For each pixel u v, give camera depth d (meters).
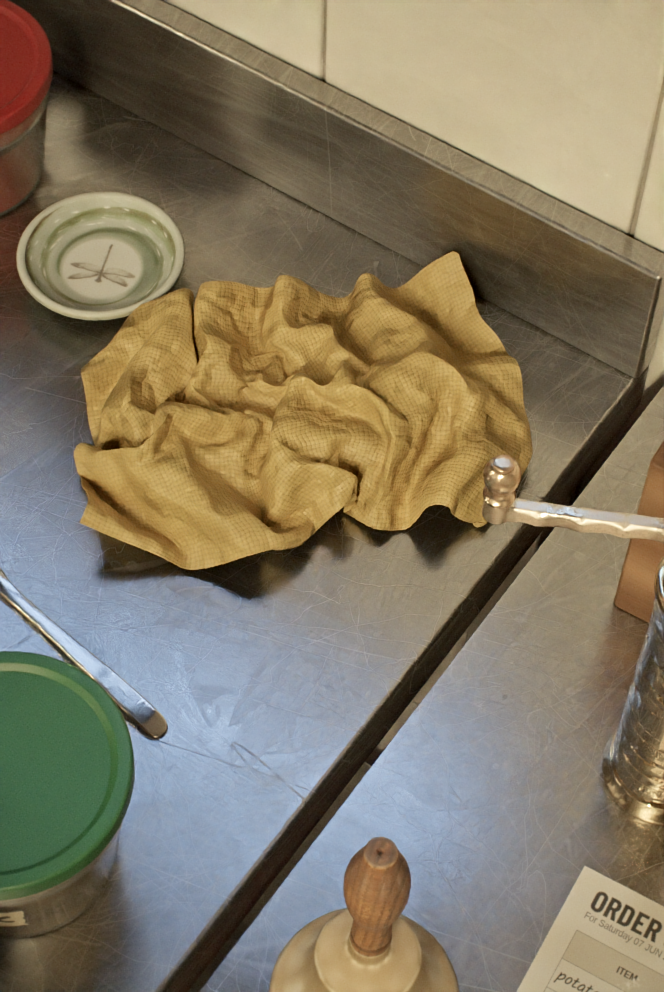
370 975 0.794
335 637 1.008
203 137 1.189
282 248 1.157
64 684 0.890
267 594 1.022
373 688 0.992
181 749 0.970
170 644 1.004
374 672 0.997
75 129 1.209
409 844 0.890
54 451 1.071
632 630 0.956
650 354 1.100
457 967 0.858
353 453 1.031
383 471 1.031
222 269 1.147
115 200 1.148
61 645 0.995
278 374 1.079
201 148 1.199
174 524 1.023
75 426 1.081
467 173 1.072
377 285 1.122
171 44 1.142
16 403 1.089
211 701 0.986
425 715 0.928
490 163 1.080
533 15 0.980
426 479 1.039
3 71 1.113
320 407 1.044
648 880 0.883
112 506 1.042
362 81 1.095
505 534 1.046
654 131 0.991
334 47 1.089
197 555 1.024
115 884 0.929
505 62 1.016
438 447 1.050
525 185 1.068
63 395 1.093
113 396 1.047
